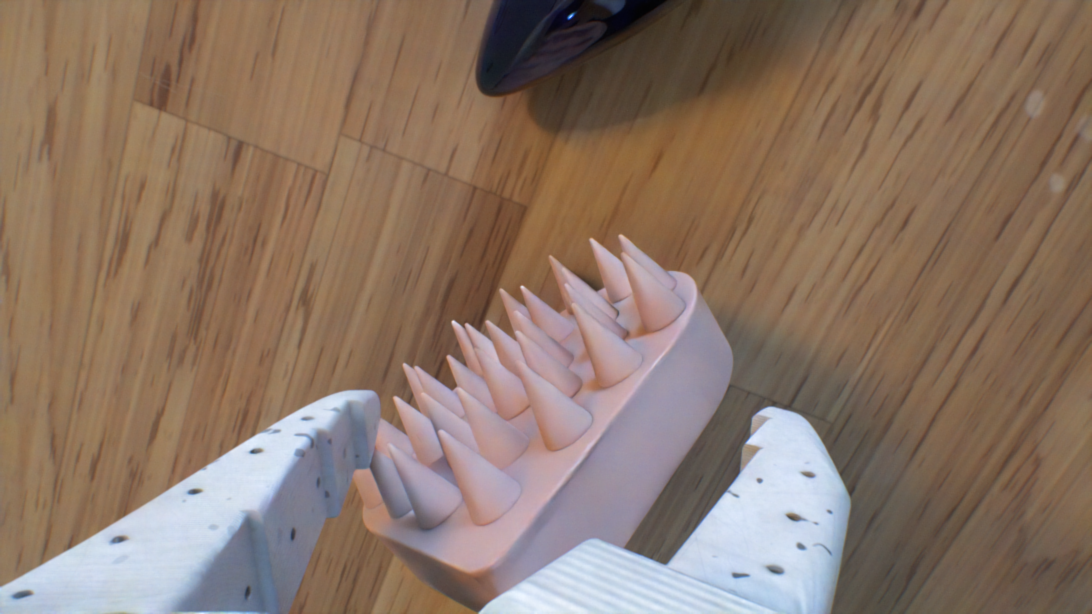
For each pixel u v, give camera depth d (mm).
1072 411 178
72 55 159
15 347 182
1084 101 155
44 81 161
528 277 171
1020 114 156
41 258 174
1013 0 149
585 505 99
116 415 187
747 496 87
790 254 168
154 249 172
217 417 186
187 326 178
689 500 189
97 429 188
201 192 168
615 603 52
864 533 191
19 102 162
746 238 167
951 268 167
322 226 169
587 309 129
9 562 203
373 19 154
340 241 170
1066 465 183
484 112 160
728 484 188
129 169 166
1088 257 166
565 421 105
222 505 85
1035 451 182
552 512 95
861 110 157
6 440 190
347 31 155
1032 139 158
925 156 160
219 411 186
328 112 161
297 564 95
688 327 119
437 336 177
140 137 164
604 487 101
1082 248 165
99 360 182
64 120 163
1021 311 170
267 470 92
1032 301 169
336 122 161
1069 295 169
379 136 162
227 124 162
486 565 90
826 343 174
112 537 79
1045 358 174
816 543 79
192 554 76
